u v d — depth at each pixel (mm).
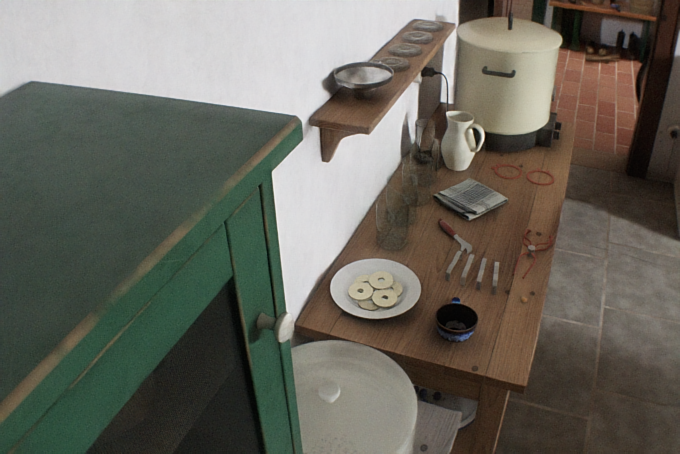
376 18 1681
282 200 1349
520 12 6577
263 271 574
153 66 851
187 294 457
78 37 704
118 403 398
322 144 1481
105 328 335
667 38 3075
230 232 501
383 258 1751
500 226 1859
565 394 2274
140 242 381
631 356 2408
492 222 1878
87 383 364
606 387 2285
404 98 2106
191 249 405
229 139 494
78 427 362
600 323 2584
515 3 6898
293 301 1525
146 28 818
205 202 418
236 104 1087
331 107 1424
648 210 3290
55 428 342
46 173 461
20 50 627
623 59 5324
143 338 413
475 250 1765
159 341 433
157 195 427
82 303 334
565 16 5496
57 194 434
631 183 3533
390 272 1672
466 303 1582
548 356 2445
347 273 1668
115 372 390
